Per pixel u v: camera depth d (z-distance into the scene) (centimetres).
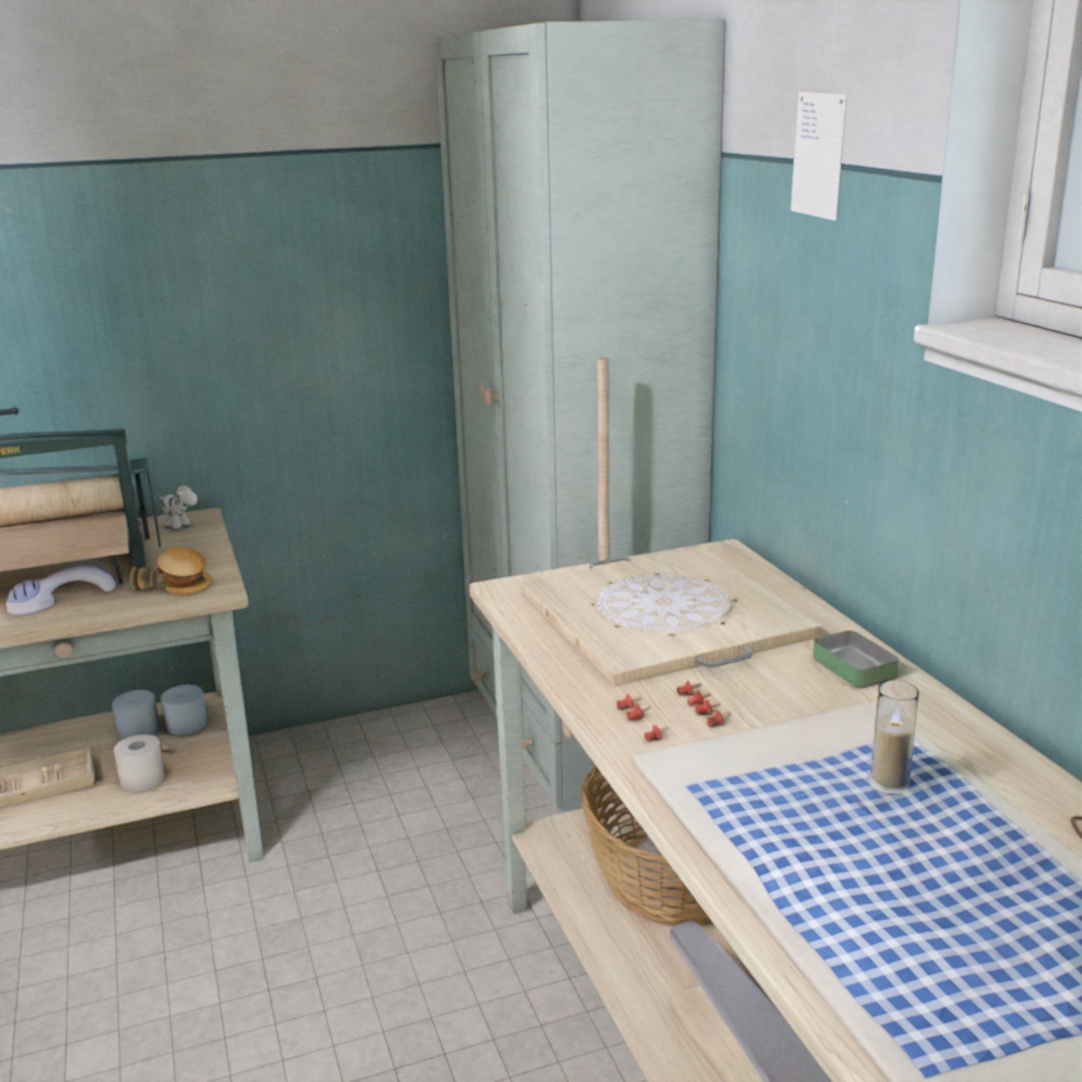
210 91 275.1
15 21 257.0
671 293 247.5
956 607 190.8
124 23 264.2
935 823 156.8
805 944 136.3
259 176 285.4
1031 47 174.6
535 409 256.4
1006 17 172.5
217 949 254.6
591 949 220.3
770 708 188.6
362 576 332.0
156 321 288.9
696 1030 199.0
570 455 252.7
